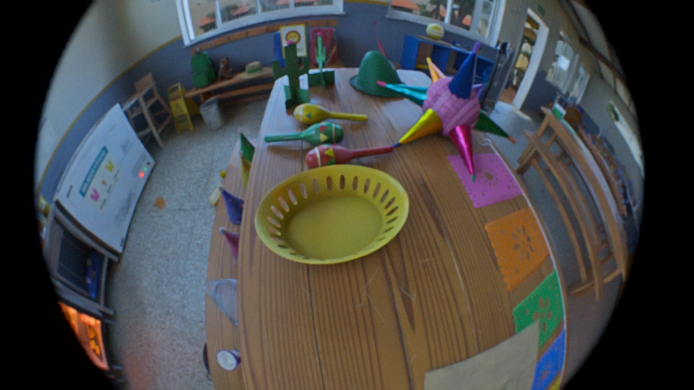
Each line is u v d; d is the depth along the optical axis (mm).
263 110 1936
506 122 2071
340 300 243
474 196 358
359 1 1318
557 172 827
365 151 395
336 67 1640
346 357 186
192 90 1537
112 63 668
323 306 237
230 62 1617
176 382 316
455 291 239
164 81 1458
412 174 394
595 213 915
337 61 1737
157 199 1169
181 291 761
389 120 522
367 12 1425
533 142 1055
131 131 998
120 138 853
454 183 379
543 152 970
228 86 1843
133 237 907
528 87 2090
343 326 218
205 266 894
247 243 293
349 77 726
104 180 666
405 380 154
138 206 1101
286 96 582
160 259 858
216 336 363
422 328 208
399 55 1860
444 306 226
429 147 452
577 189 953
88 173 469
